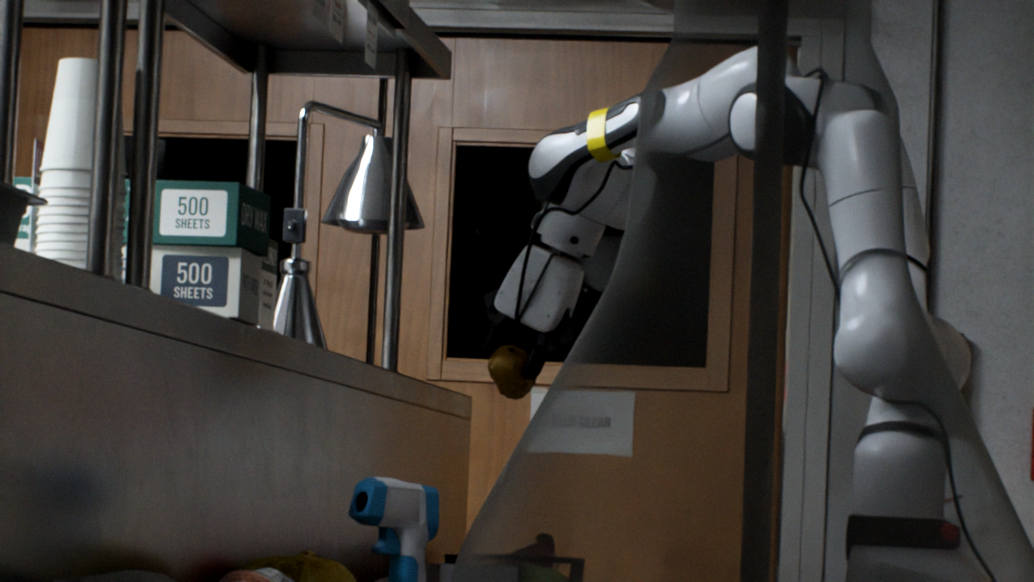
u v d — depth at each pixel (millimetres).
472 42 6610
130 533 2764
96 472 2637
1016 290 6397
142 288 2837
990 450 6384
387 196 4646
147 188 2843
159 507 2871
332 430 3746
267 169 11920
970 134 6430
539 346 4029
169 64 6699
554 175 3874
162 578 2553
